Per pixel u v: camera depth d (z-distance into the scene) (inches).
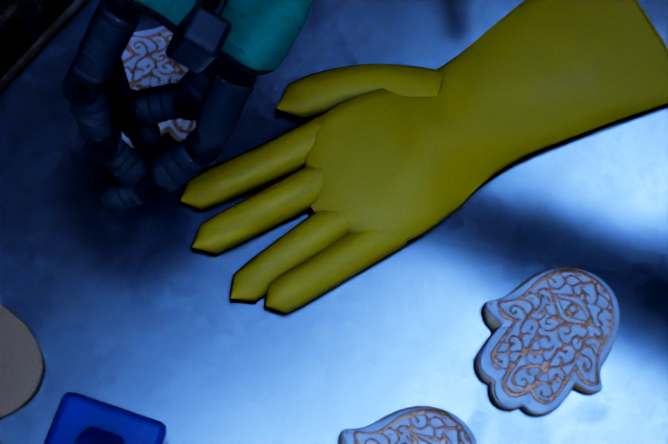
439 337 31.83
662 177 33.37
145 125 27.59
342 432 30.77
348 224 31.77
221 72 25.10
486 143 32.44
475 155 32.35
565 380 31.37
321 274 31.39
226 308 31.61
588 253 32.68
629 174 33.32
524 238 32.66
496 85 32.90
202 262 31.86
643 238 32.90
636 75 33.47
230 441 30.79
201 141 25.82
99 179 32.20
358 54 33.60
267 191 31.87
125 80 27.17
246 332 31.49
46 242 31.69
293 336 31.56
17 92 32.62
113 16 24.40
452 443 30.80
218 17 22.01
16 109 32.50
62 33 33.12
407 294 32.05
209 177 31.89
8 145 32.25
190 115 27.22
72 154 32.31
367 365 31.51
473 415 31.40
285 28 24.58
